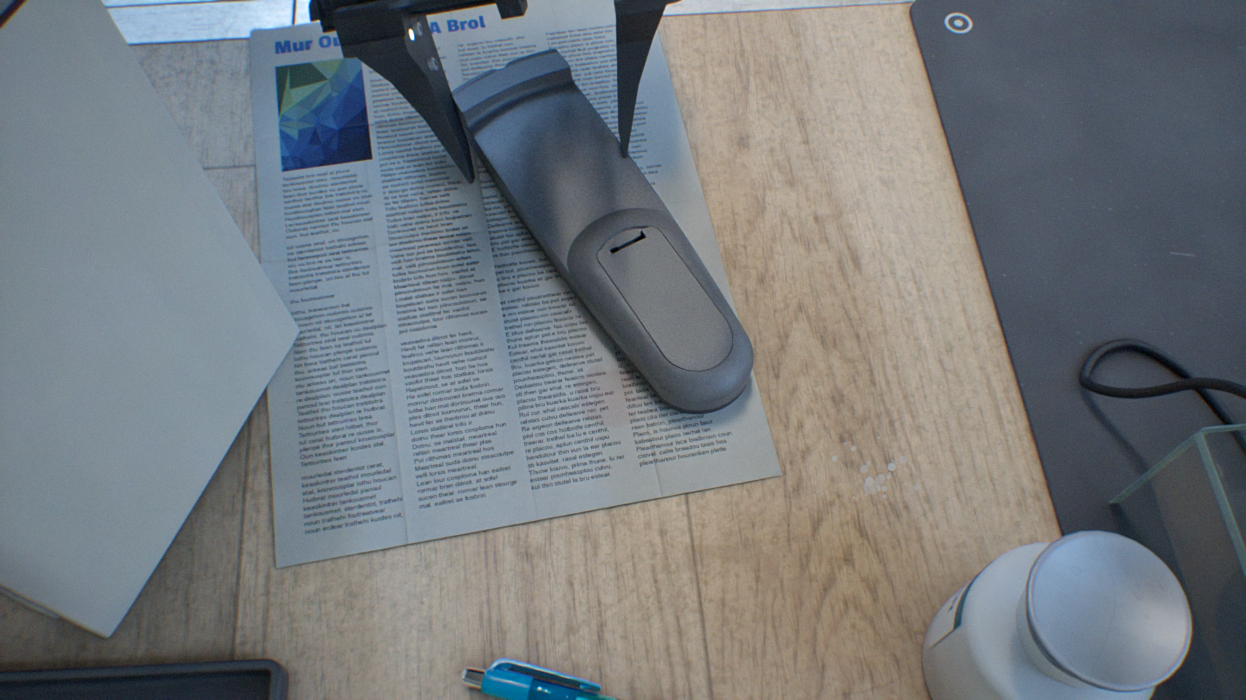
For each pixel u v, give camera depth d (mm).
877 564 438
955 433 467
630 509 446
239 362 437
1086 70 563
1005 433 468
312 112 536
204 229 384
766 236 512
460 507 443
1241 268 508
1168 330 491
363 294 489
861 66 563
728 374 450
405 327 481
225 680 405
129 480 390
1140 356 484
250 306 431
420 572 431
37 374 327
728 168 530
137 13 564
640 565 435
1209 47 574
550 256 489
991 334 490
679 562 436
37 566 358
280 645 416
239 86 544
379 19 454
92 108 313
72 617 387
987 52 567
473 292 491
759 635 424
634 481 451
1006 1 585
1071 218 519
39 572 360
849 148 538
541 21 570
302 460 450
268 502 443
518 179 499
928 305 497
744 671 417
